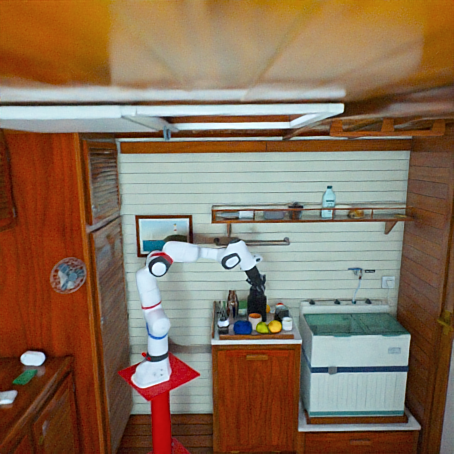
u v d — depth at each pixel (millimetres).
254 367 2175
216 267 2559
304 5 209
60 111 989
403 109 792
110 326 2203
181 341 2661
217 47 316
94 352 1983
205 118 1532
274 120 1533
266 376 2185
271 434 2258
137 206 2480
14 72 447
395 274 2569
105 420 2109
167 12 220
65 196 1828
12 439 1403
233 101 964
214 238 2521
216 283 2580
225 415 2231
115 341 2285
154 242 2515
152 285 1925
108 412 2121
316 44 310
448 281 2017
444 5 213
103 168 2111
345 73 481
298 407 2241
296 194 2466
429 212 2195
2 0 198
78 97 802
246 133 2386
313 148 2387
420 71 473
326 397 2269
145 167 2433
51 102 948
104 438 2107
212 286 2584
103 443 2089
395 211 2489
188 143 2381
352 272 2566
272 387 2199
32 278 1906
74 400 2036
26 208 1839
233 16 229
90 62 383
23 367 1882
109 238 2212
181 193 2476
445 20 244
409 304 2439
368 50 337
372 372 2238
